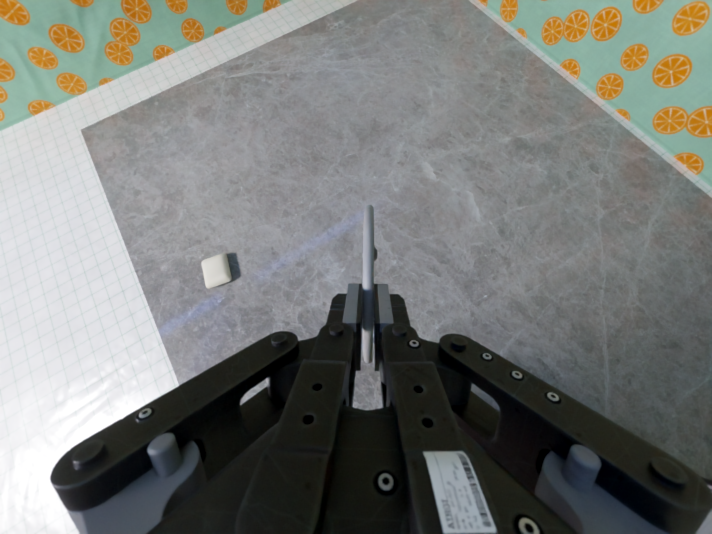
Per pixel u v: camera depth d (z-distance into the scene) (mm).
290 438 57
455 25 686
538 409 69
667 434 404
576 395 424
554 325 457
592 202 523
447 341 93
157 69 683
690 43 457
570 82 619
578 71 610
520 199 531
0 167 607
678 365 431
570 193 531
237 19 713
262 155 586
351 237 520
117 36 620
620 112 585
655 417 411
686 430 405
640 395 421
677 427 406
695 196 519
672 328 449
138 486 60
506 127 584
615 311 460
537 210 522
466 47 661
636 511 55
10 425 445
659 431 406
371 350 152
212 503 52
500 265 492
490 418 89
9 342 487
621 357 438
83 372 466
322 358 86
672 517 51
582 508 56
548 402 71
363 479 55
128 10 598
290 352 91
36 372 469
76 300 506
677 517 50
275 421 92
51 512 406
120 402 449
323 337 96
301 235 525
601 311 461
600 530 53
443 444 55
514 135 577
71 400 453
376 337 108
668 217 508
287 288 494
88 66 633
